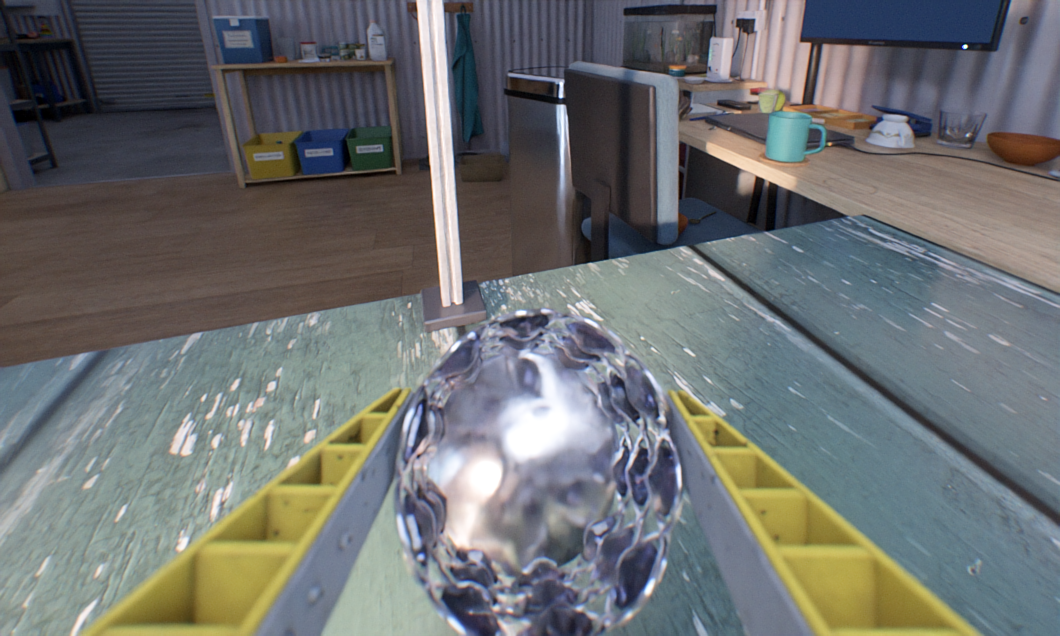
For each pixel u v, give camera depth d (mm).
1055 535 254
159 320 1638
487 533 144
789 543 84
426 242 2211
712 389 357
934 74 1256
